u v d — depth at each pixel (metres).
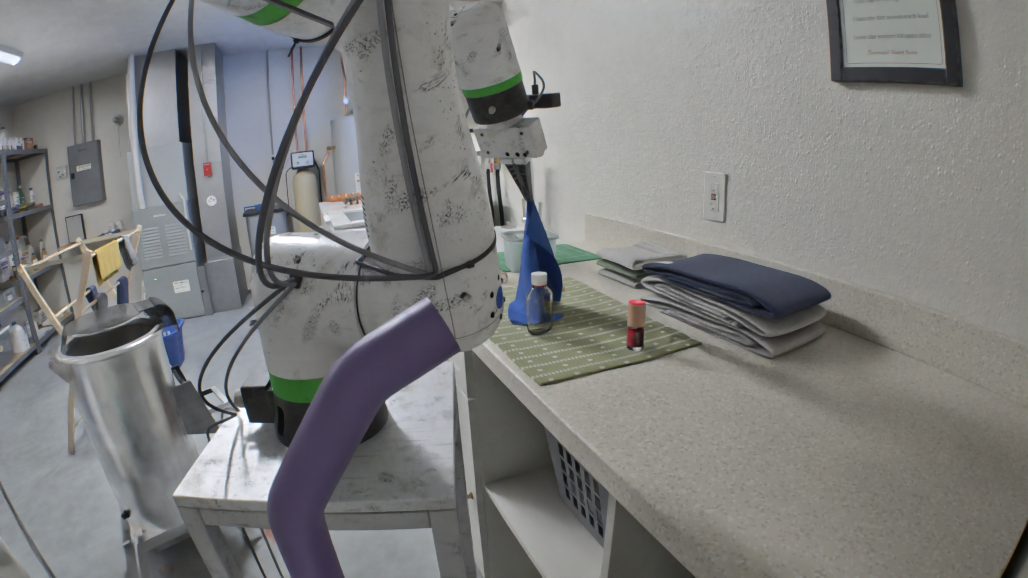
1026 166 0.425
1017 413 0.442
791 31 0.781
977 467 0.377
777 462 0.470
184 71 3.585
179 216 0.296
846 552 0.330
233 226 4.086
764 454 0.487
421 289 0.448
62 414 2.140
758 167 0.948
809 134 0.811
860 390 0.587
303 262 0.501
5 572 0.654
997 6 0.385
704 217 1.123
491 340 0.840
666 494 0.446
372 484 0.501
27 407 2.156
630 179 1.375
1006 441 0.398
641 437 0.545
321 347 0.531
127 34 2.489
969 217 0.541
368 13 0.329
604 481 0.514
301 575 0.234
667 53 1.124
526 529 0.991
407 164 0.372
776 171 0.906
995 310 0.514
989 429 0.432
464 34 0.682
